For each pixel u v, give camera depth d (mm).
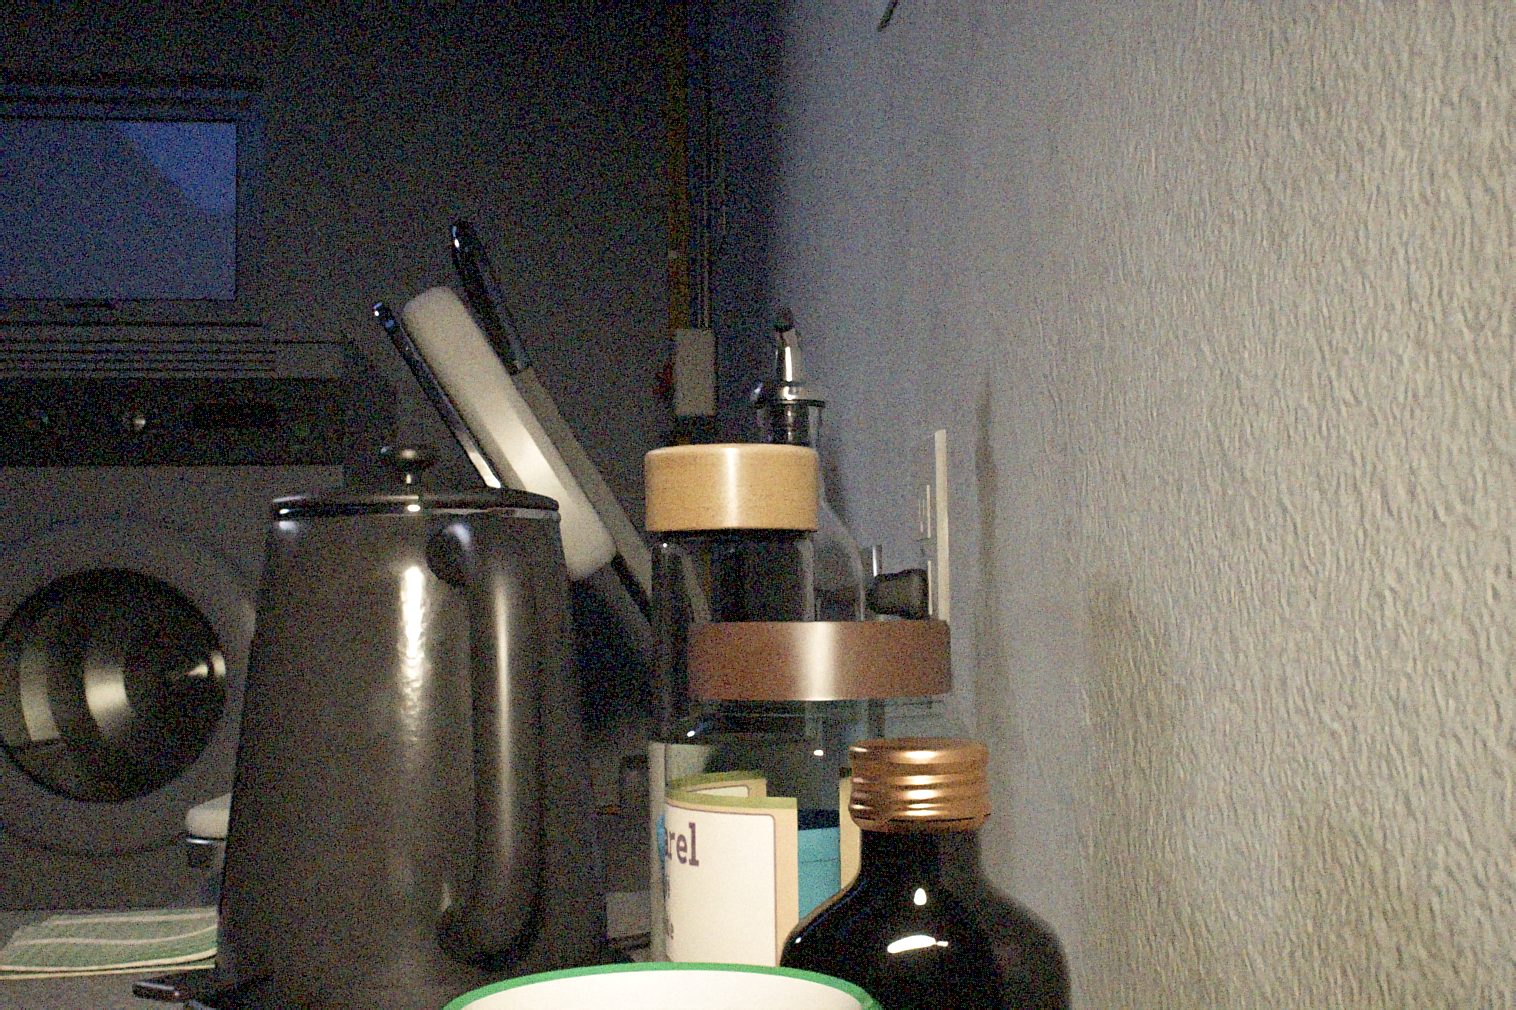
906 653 461
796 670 454
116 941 893
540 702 690
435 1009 645
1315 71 424
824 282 1348
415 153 4149
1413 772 375
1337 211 412
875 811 378
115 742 3557
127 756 3557
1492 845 342
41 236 4149
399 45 4163
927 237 925
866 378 1139
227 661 3005
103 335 3051
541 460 1334
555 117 4192
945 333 878
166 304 4160
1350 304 405
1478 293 346
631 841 2075
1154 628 549
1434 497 365
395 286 4123
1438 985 364
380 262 4123
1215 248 493
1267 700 457
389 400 3770
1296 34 435
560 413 1528
